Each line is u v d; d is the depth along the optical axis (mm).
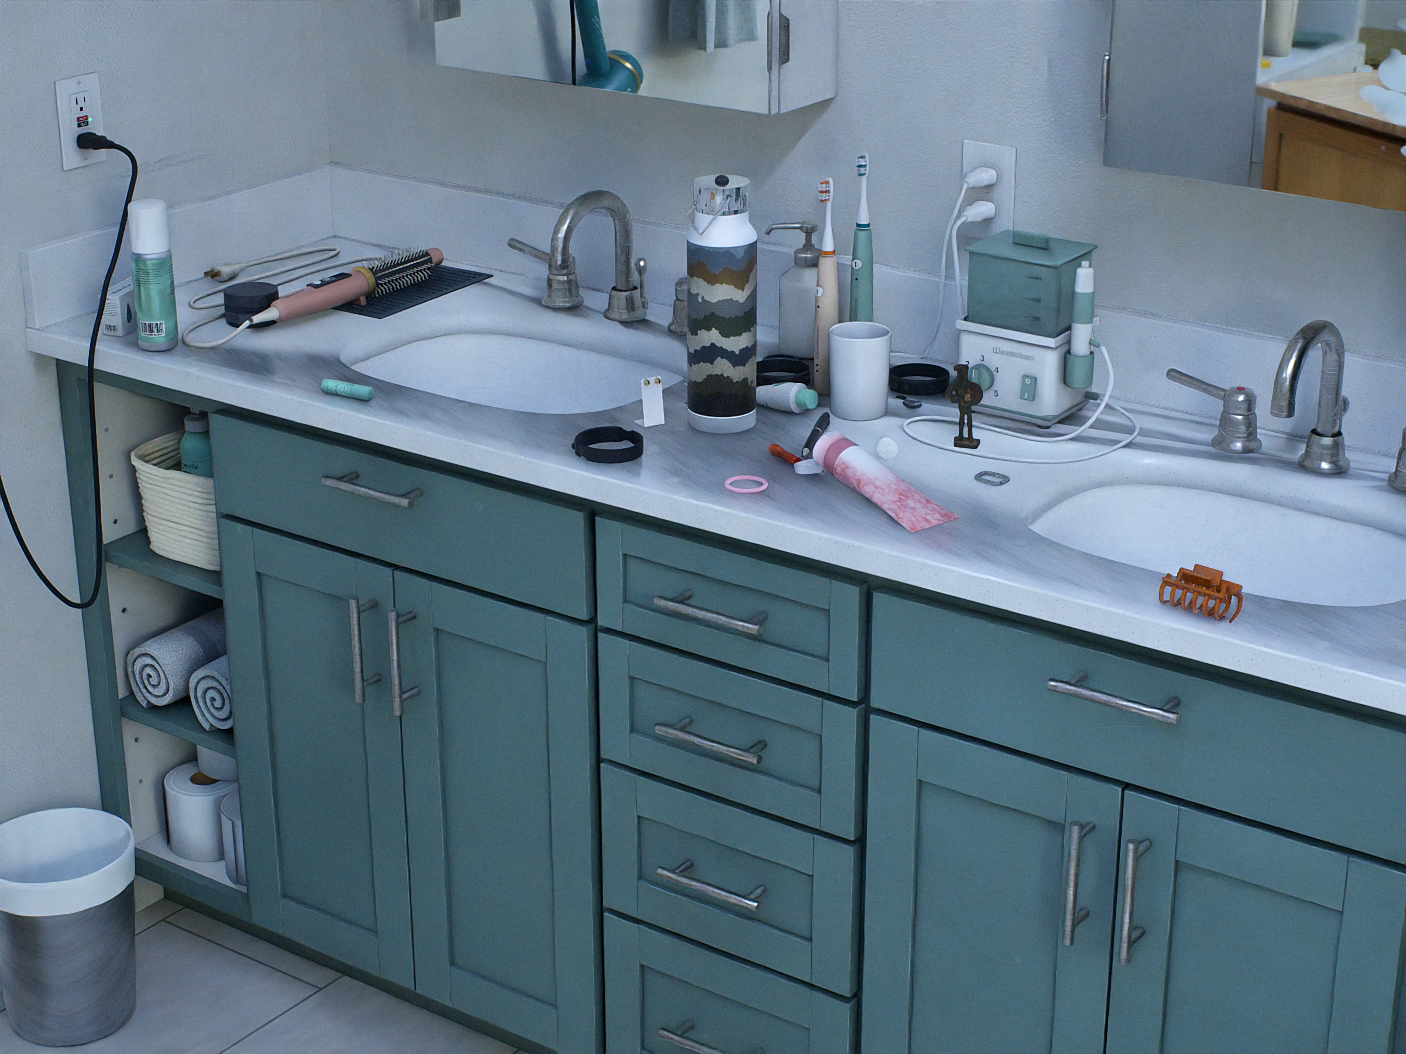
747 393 2718
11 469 3131
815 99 2917
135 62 3152
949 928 2553
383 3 3332
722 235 2645
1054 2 2749
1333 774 2225
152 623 3365
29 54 3012
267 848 3166
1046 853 2450
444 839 2965
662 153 3134
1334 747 2216
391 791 2989
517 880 2917
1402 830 2201
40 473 3172
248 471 2964
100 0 3084
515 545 2740
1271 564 2632
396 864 3026
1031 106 2806
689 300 2691
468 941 3003
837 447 2550
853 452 2541
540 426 2750
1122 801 2375
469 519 2769
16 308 3081
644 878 2792
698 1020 2811
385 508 2844
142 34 3152
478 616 2809
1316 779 2236
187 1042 3188
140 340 3004
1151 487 2667
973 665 2423
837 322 2822
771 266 3062
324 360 2971
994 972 2535
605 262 3216
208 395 2929
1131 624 2275
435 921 3016
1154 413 2785
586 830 2812
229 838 3303
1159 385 2795
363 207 3441
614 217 3073
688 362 2721
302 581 2968
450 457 2724
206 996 3288
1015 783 2437
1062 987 2480
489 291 3237
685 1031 2804
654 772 2721
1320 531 2589
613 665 2708
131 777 3395
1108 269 2812
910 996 2607
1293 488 2588
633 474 2609
